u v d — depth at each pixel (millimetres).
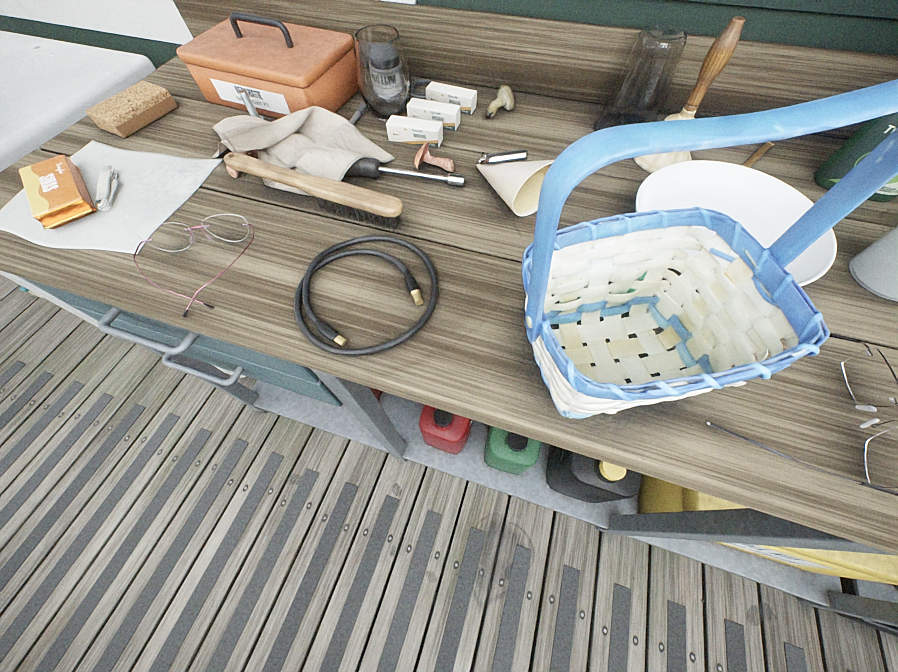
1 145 550
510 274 404
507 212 456
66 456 1137
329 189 429
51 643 904
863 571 684
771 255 252
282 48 532
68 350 1332
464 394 332
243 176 500
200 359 648
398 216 443
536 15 517
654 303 357
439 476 1090
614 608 920
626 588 941
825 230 220
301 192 469
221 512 1050
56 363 1306
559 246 289
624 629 899
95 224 453
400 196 474
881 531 272
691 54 494
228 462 1118
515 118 564
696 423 315
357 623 914
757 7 442
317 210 463
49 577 973
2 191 490
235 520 1035
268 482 1085
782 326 245
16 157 564
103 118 528
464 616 916
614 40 507
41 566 988
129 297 395
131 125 548
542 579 955
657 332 363
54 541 1018
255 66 505
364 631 905
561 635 894
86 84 636
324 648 890
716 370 297
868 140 415
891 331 359
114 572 976
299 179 438
